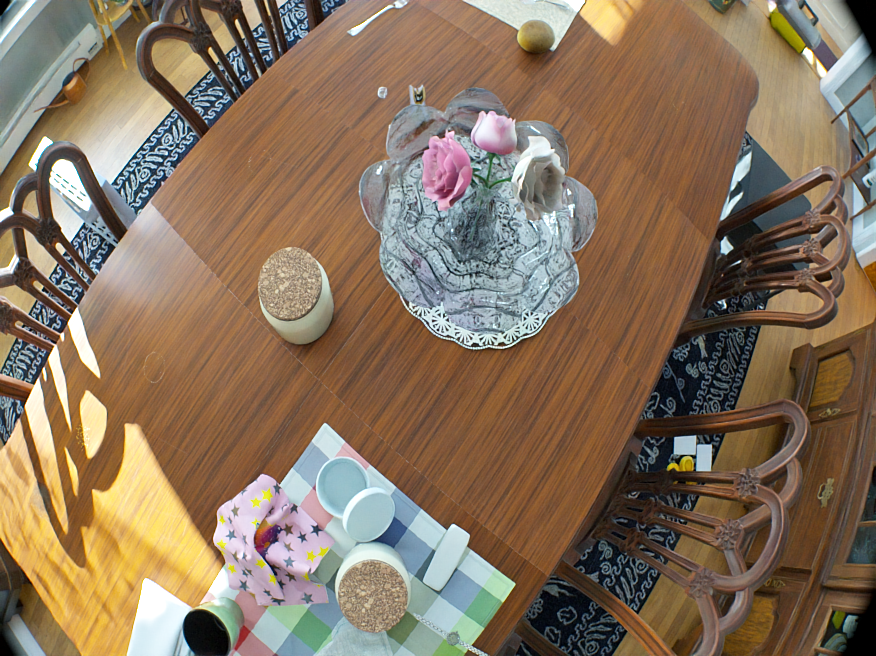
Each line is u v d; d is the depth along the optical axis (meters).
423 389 0.818
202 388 0.777
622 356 0.868
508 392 0.831
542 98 0.987
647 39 1.096
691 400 1.682
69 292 1.523
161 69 1.804
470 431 0.809
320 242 0.858
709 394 1.696
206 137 0.888
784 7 2.246
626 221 0.937
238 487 0.746
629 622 0.731
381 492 0.718
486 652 0.721
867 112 2.105
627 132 0.995
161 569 0.690
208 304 0.811
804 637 0.862
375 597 0.610
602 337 0.872
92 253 1.571
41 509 0.669
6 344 1.431
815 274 0.820
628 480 1.102
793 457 0.649
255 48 0.987
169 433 0.751
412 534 0.760
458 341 0.842
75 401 0.736
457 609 0.736
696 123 1.040
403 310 0.845
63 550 0.659
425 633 0.720
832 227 0.824
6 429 1.346
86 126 1.705
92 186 0.745
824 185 2.138
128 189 1.648
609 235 0.924
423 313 0.847
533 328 0.862
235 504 0.700
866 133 2.164
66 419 0.724
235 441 0.764
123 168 1.666
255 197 0.867
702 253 0.945
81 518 0.684
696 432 0.946
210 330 0.801
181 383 0.774
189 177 0.864
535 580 0.759
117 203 1.234
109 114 1.728
